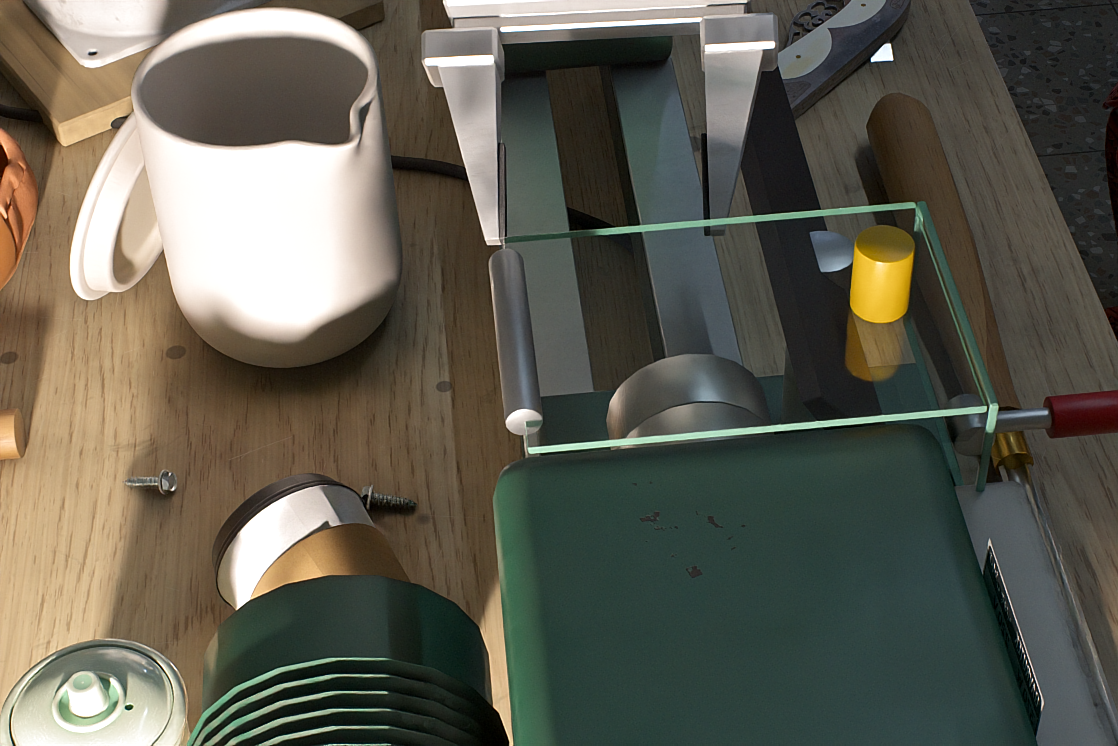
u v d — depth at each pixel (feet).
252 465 2.809
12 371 2.967
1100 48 8.224
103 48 3.456
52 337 3.018
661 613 1.564
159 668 2.222
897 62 3.454
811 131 3.321
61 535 2.726
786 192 2.243
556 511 1.645
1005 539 1.714
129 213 2.966
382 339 2.989
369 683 1.849
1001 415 2.408
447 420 2.860
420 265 3.109
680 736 1.479
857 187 3.210
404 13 3.618
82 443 2.852
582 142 3.322
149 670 2.214
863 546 1.606
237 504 2.756
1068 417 2.395
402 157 3.276
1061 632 1.639
